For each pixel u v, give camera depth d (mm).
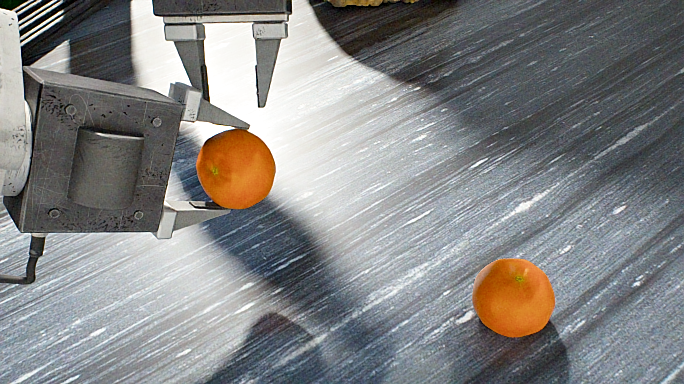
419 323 452
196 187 562
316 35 750
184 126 628
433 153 587
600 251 496
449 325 450
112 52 734
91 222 348
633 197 538
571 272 482
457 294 470
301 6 803
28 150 307
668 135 597
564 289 470
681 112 622
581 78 670
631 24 748
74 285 486
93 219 348
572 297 465
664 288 468
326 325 453
